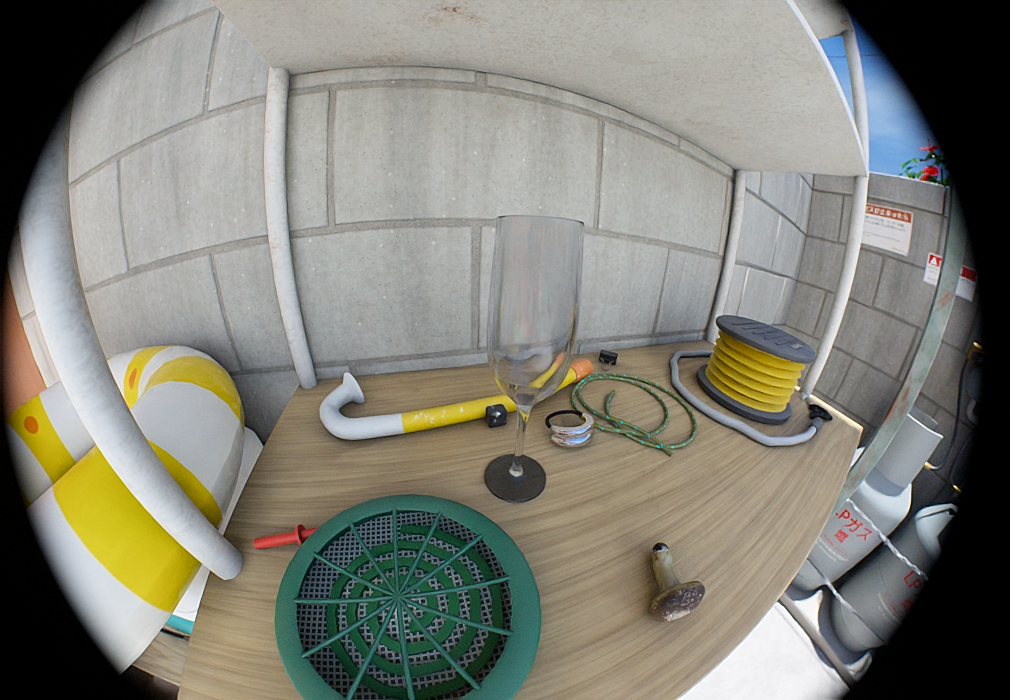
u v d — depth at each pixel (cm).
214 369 21.6
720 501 18.7
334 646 8.6
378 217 31.5
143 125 12.3
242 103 18.7
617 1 10.7
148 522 7.0
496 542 14.6
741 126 23.9
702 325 58.4
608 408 32.9
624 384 39.3
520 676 7.5
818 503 14.6
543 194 36.0
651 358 48.2
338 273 32.9
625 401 35.1
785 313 75.8
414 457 25.4
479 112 28.7
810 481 17.4
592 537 17.7
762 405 29.0
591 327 48.2
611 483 22.6
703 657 7.7
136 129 11.8
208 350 30.2
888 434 18.4
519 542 17.6
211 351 30.4
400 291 36.5
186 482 11.1
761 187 46.3
